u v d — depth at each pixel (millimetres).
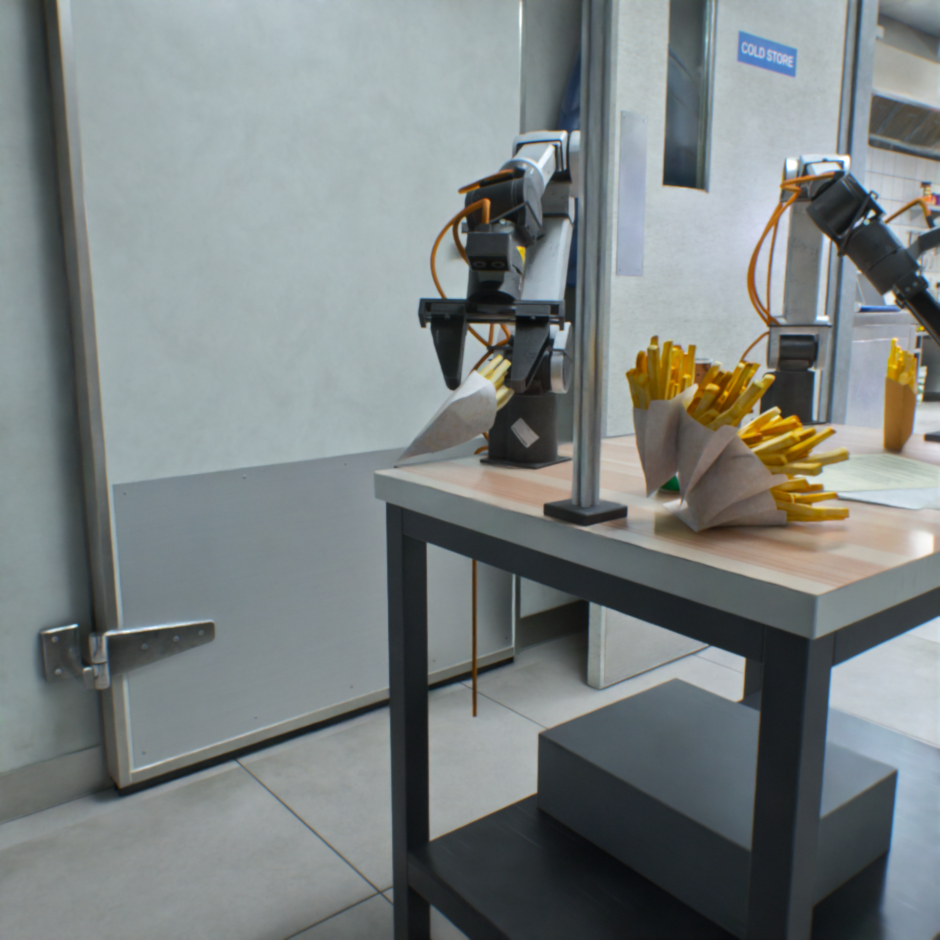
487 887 1089
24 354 1545
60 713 1673
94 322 1530
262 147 1676
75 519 1640
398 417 1964
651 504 921
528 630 2440
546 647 2445
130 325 1569
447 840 1184
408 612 1107
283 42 1673
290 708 1893
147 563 1650
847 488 989
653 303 2084
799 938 718
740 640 706
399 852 1180
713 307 2232
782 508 821
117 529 1605
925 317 1112
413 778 1152
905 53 5600
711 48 2099
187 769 1784
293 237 1743
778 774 692
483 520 936
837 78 2437
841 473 1075
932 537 791
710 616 727
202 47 1579
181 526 1681
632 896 1073
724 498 796
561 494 969
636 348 2069
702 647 2418
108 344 1550
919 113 7320
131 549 1627
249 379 1727
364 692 2012
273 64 1667
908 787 1312
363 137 1809
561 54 2224
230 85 1621
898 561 719
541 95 2202
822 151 2442
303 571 1865
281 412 1781
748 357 2359
